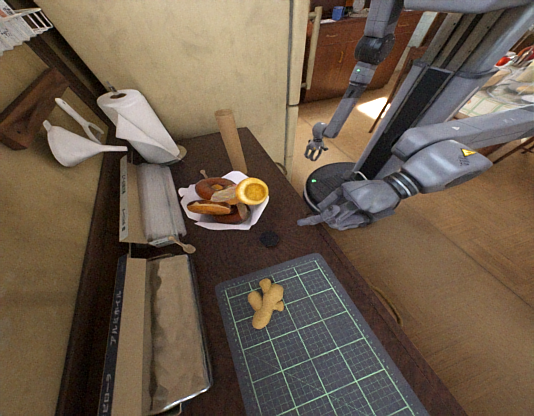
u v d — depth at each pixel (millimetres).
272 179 593
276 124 954
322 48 2028
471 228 1285
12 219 259
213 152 701
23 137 306
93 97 620
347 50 2125
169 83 659
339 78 2395
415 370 301
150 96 677
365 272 1144
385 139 958
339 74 2347
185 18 534
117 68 583
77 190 392
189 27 552
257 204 448
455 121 339
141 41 547
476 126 327
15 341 212
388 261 1177
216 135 774
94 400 260
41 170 333
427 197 1471
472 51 568
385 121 911
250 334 341
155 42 558
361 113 2340
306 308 362
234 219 441
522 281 1064
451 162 280
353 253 1222
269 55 677
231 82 718
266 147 1075
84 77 632
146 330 316
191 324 330
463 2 418
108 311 340
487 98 1031
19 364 207
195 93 713
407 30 2133
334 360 312
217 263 431
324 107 2494
